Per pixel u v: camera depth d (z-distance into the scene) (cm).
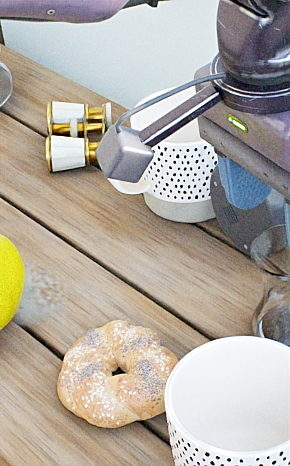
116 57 103.7
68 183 90.0
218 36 54.6
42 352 73.3
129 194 87.9
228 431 64.7
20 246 83.4
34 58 117.0
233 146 59.6
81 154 89.9
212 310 75.3
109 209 86.4
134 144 54.9
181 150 78.0
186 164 78.9
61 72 113.8
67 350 73.2
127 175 55.6
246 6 53.0
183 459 56.7
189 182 80.1
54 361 72.4
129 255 81.2
